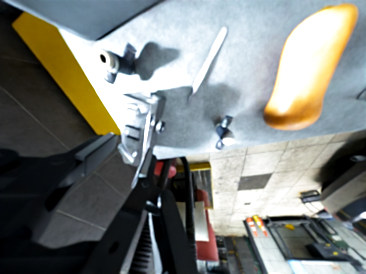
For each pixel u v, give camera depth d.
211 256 0.948
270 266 2.001
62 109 0.395
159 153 0.221
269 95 0.133
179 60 0.120
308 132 0.160
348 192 0.940
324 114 0.140
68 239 0.339
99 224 0.457
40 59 0.321
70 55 0.309
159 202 0.054
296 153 1.209
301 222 2.237
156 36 0.107
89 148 0.055
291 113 0.100
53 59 0.319
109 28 0.100
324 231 2.210
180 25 0.100
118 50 0.117
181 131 0.182
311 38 0.073
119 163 0.663
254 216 2.602
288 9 0.086
